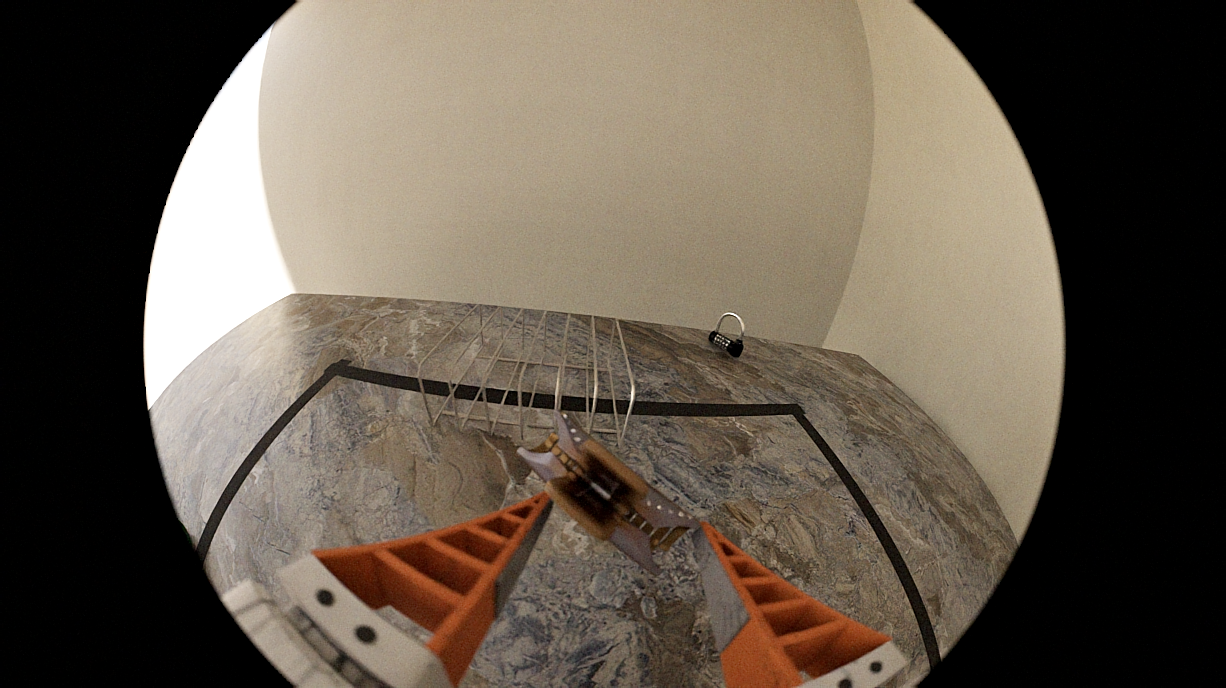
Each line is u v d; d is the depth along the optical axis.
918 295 0.482
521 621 0.106
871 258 0.687
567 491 0.089
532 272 0.800
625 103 0.569
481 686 0.057
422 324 0.421
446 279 0.791
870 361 0.697
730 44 0.438
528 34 0.428
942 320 0.386
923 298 0.461
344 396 0.230
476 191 0.670
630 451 0.257
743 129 0.593
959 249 0.285
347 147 0.508
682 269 0.811
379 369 0.290
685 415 0.318
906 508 0.161
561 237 0.754
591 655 0.091
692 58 0.483
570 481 0.098
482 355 0.368
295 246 0.633
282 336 0.282
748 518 0.192
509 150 0.621
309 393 0.209
